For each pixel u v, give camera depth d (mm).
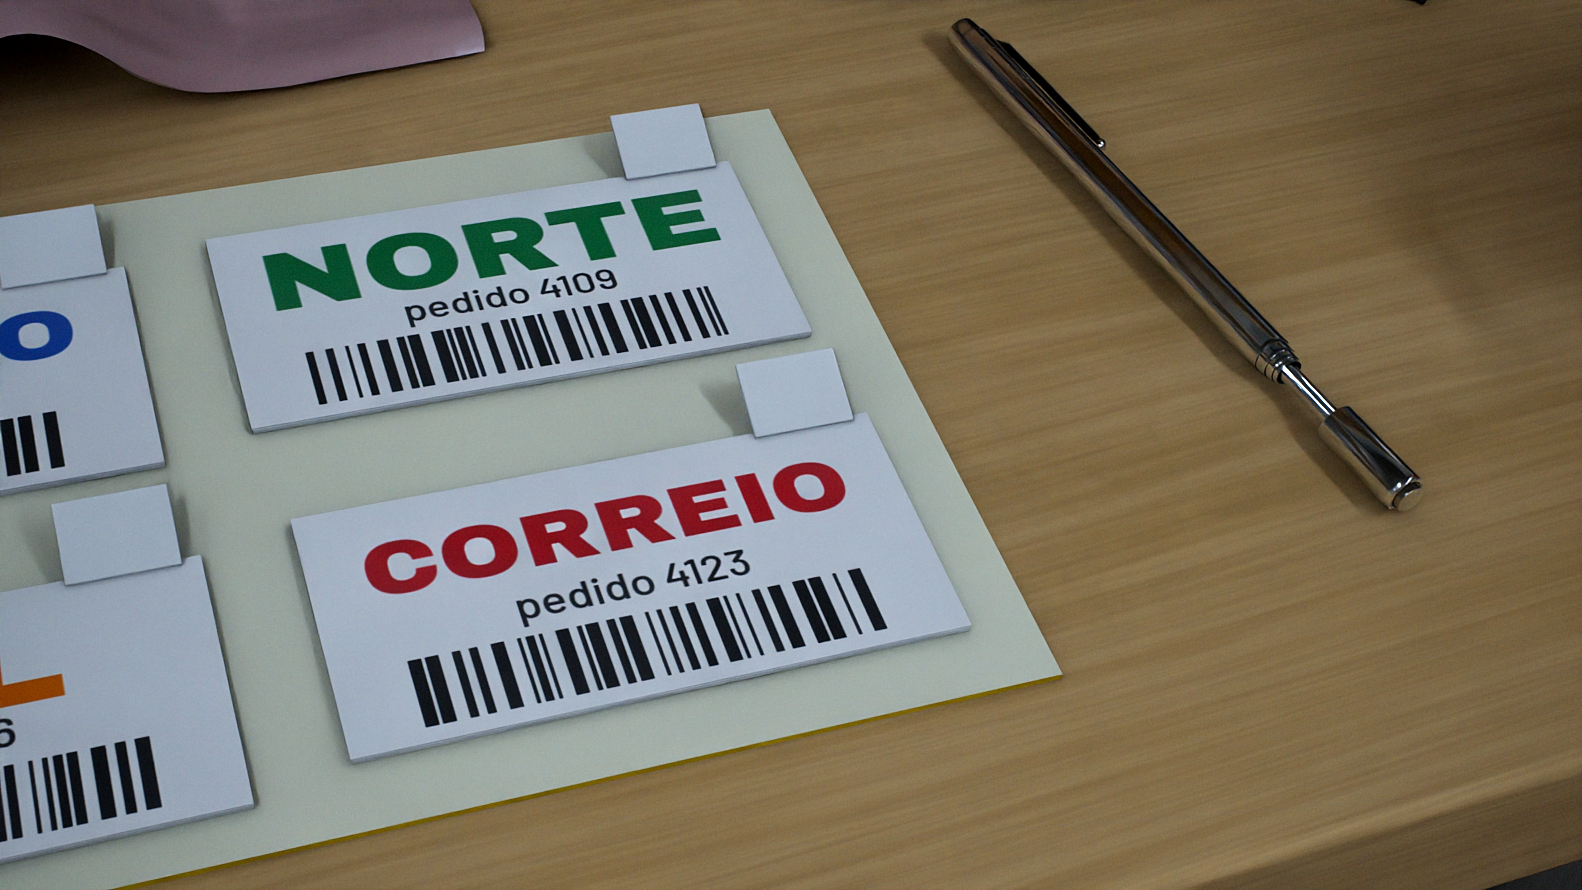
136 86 454
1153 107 476
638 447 395
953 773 354
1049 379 417
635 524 380
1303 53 494
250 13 466
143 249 419
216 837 334
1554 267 451
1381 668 376
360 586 366
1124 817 351
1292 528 396
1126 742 361
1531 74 496
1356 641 379
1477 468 410
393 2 474
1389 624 383
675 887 336
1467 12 510
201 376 398
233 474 383
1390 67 493
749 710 358
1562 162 475
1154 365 422
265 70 454
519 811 343
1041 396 414
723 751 352
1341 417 405
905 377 413
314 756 345
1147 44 492
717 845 341
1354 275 444
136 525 366
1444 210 461
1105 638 375
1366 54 496
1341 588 387
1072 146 454
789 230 438
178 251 420
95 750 341
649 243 429
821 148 458
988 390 414
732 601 371
